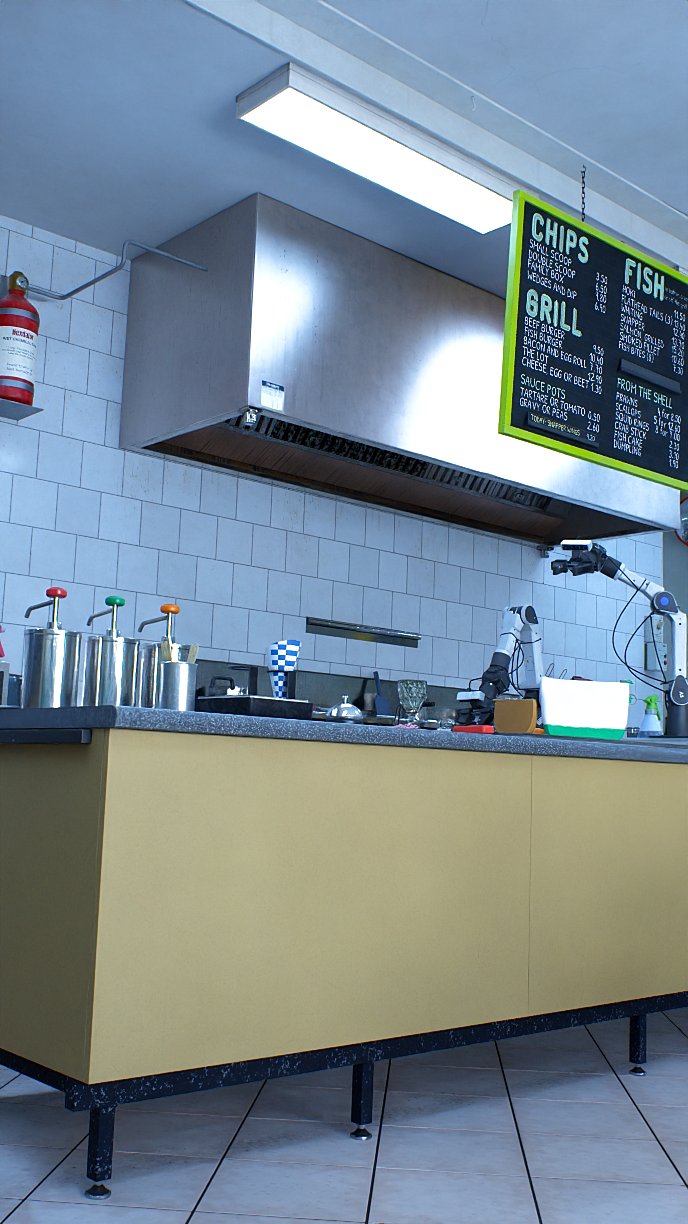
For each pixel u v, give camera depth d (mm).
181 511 5460
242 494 5698
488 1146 2565
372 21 3829
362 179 4586
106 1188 2183
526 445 5672
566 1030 3830
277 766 2454
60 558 5034
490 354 5553
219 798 2352
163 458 5405
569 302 4489
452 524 6564
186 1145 2497
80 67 3910
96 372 5223
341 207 4818
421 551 6472
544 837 2991
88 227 5073
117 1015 2165
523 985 2895
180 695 2393
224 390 4710
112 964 2167
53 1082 2303
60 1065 2192
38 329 5052
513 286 4267
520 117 4354
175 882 2270
